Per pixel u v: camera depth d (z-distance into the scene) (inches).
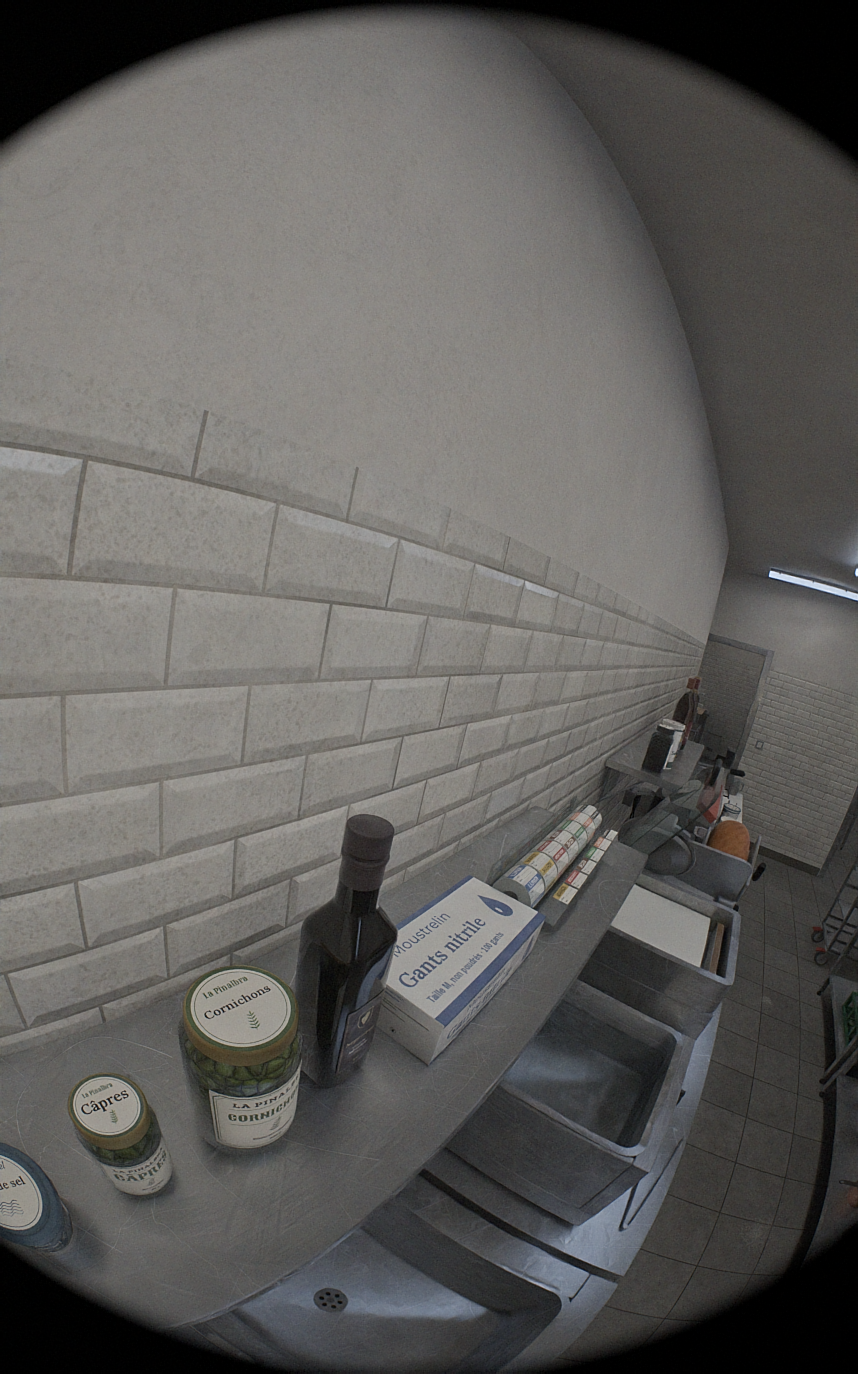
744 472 78.50
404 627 20.30
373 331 13.96
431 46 8.11
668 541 57.14
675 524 58.44
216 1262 6.08
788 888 144.22
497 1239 20.05
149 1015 14.03
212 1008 9.81
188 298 9.20
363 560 17.26
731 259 28.14
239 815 16.17
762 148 12.80
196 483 11.51
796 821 162.48
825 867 153.32
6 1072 9.11
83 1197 6.41
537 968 21.29
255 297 10.52
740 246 25.81
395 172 11.46
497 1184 24.97
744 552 140.70
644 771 58.52
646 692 72.42
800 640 159.96
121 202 6.50
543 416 24.04
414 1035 15.24
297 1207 8.67
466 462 20.12
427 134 11.32
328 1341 12.75
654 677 74.85
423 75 9.24
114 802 12.24
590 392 27.81
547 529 28.17
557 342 22.96
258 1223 7.81
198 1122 10.31
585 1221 20.22
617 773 72.69
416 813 25.88
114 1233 5.70
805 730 160.23
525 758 36.58
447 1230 20.72
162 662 12.39
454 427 18.76
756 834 173.25
